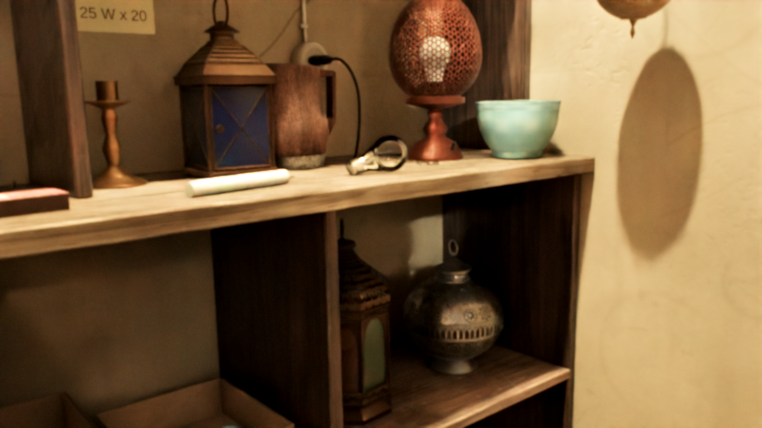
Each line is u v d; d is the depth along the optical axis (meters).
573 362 1.409
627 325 1.311
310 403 1.051
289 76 1.122
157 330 1.209
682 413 1.247
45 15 0.862
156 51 1.145
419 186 1.024
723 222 1.145
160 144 1.170
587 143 1.327
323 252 0.970
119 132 1.123
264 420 1.104
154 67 1.146
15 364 1.066
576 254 1.366
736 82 1.101
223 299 1.241
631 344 1.309
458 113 1.547
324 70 1.208
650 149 1.228
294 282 1.042
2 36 0.997
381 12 1.439
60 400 1.053
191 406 1.187
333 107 1.231
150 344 1.204
